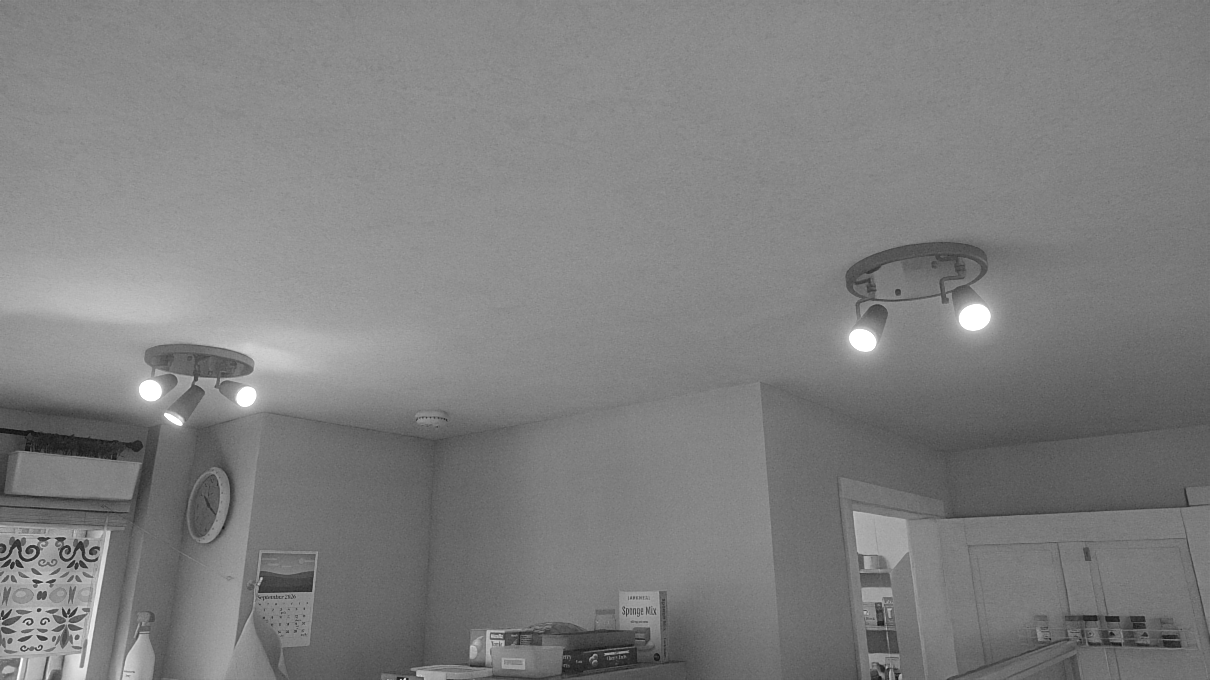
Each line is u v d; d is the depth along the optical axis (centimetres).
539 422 284.0
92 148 105.2
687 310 170.9
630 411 259.5
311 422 276.2
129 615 260.6
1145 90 95.7
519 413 271.2
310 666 258.2
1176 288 161.7
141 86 92.4
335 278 150.6
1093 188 119.7
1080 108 99.2
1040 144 107.3
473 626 281.0
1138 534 296.9
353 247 136.9
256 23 82.3
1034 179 116.7
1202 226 133.2
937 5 81.1
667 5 80.6
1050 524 312.1
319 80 91.7
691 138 104.7
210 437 281.8
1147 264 149.1
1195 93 96.4
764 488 223.4
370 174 112.8
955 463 362.3
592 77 91.9
